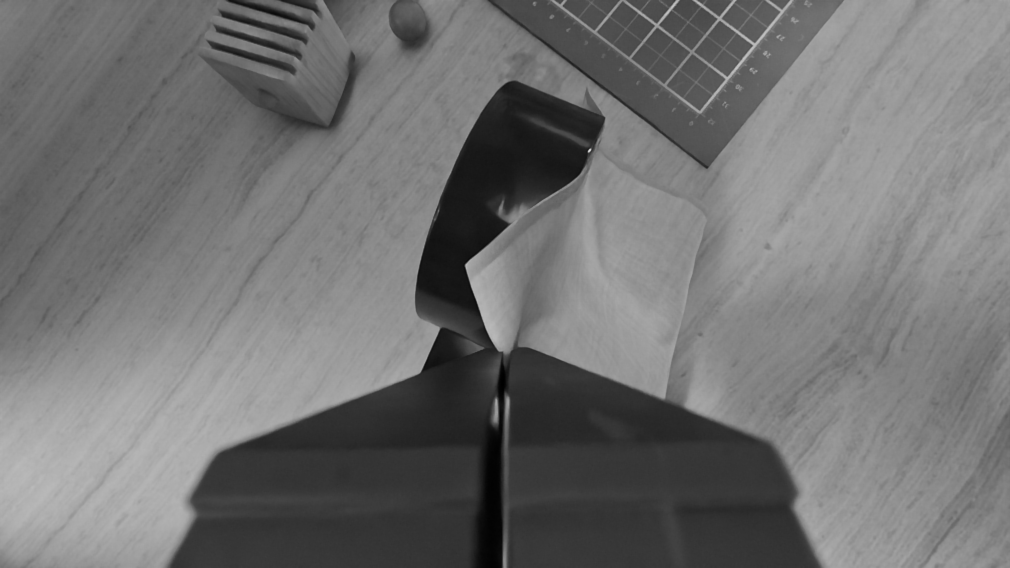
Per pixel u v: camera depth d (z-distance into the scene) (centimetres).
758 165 25.3
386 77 26.2
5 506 25.2
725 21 25.6
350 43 26.3
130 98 26.5
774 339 24.7
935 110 25.2
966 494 23.9
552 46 25.8
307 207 25.8
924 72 25.4
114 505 25.0
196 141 26.2
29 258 26.0
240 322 25.5
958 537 23.8
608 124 25.7
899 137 25.2
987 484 23.9
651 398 6.0
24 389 25.5
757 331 24.7
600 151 25.4
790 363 24.6
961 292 24.6
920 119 25.2
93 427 25.3
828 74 25.5
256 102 24.3
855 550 23.9
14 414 25.5
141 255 25.9
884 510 24.0
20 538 25.0
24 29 26.9
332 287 25.5
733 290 24.9
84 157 26.3
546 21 25.9
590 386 6.9
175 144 26.2
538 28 25.9
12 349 25.7
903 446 24.2
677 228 23.9
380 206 25.7
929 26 25.6
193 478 25.0
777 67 25.4
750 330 24.7
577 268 20.4
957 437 24.1
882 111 25.3
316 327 25.3
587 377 7.7
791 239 25.0
